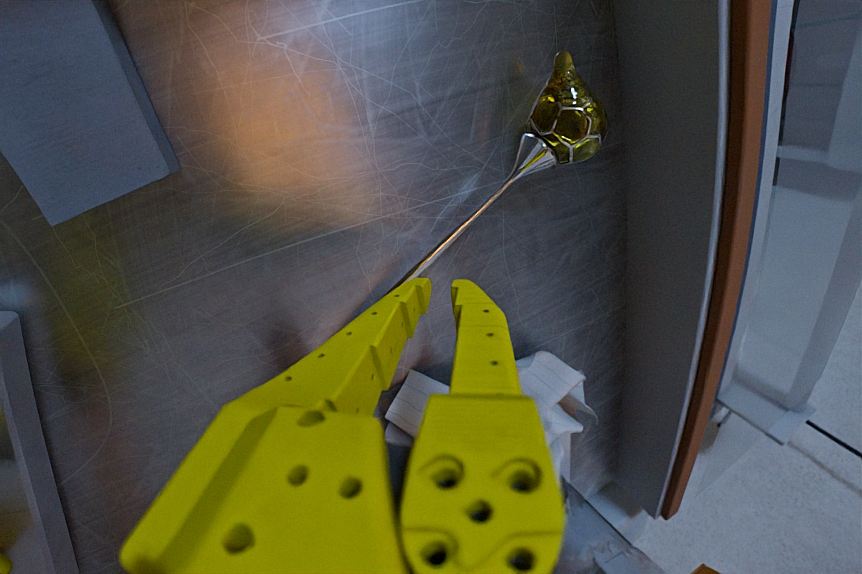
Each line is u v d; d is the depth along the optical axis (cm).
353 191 14.2
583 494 32.2
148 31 9.7
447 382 19.8
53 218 9.2
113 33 8.7
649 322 22.1
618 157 18.7
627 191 19.8
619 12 15.2
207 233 12.6
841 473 39.1
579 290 21.1
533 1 14.0
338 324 16.0
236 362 14.8
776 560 34.4
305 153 13.0
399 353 10.9
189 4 9.9
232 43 10.8
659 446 25.5
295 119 12.4
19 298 10.7
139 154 9.7
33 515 11.8
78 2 7.8
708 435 49.6
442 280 17.2
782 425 36.5
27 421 11.3
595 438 28.7
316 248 14.4
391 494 5.1
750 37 11.4
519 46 14.5
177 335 13.5
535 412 5.7
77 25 7.9
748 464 44.0
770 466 42.7
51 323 11.4
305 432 5.6
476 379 7.8
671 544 39.3
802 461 41.8
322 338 16.0
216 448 6.3
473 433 5.3
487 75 14.5
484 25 13.6
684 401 21.6
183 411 14.6
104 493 14.4
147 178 10.0
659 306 20.8
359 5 11.8
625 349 25.4
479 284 18.2
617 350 25.0
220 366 14.6
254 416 6.8
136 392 13.5
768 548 35.5
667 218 18.0
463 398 6.2
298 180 13.2
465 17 13.3
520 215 17.6
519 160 14.8
